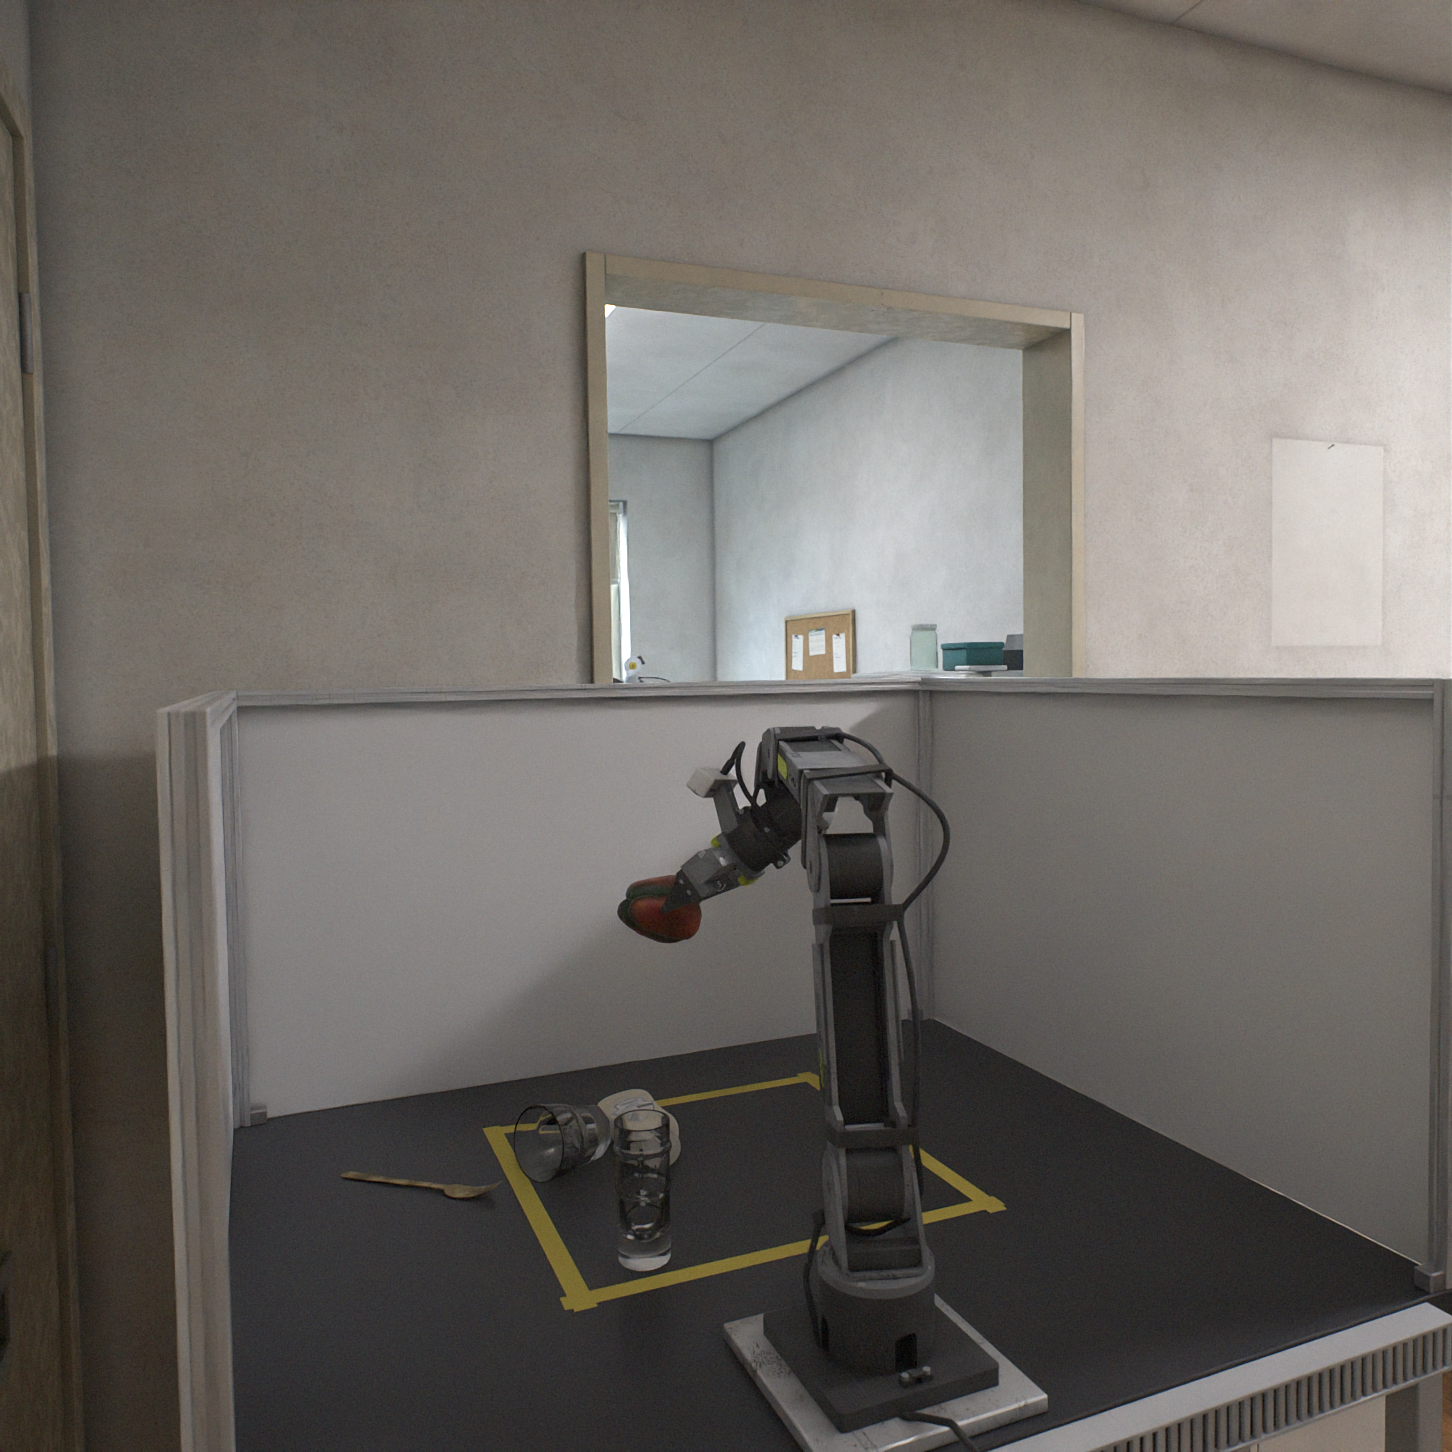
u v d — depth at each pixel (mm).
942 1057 1661
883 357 4057
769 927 1744
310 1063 1489
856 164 1829
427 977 1544
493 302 1623
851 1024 978
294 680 1542
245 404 1508
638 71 1691
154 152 1459
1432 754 1047
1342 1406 935
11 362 1256
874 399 4128
